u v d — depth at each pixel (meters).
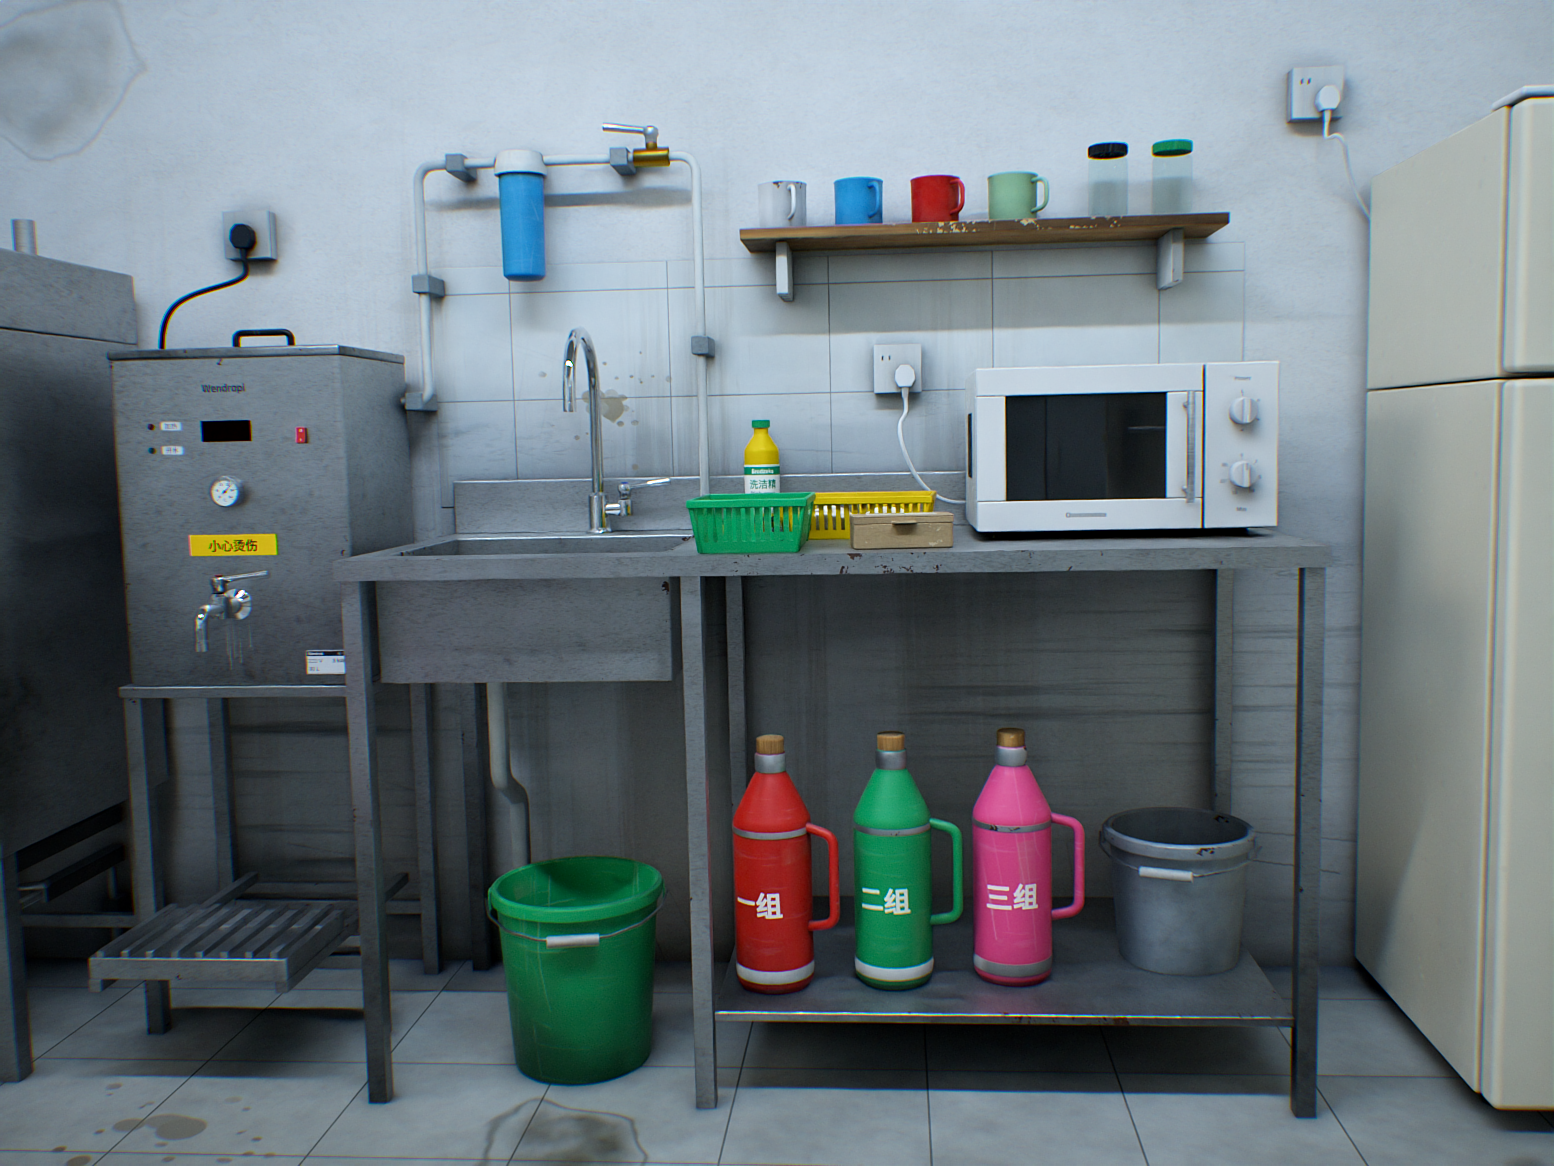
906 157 2.515
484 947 2.675
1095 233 2.399
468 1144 2.019
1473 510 2.006
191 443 2.301
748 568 2.009
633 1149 1.994
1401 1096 2.101
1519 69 2.420
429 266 2.602
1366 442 2.456
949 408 2.553
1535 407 1.864
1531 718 1.907
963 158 2.507
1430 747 2.180
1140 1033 2.341
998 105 2.493
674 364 2.584
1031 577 2.576
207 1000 2.569
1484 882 1.999
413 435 2.638
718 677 2.641
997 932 2.165
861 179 2.396
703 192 2.549
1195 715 2.579
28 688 2.264
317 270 2.619
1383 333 2.363
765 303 2.559
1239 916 2.222
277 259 2.623
